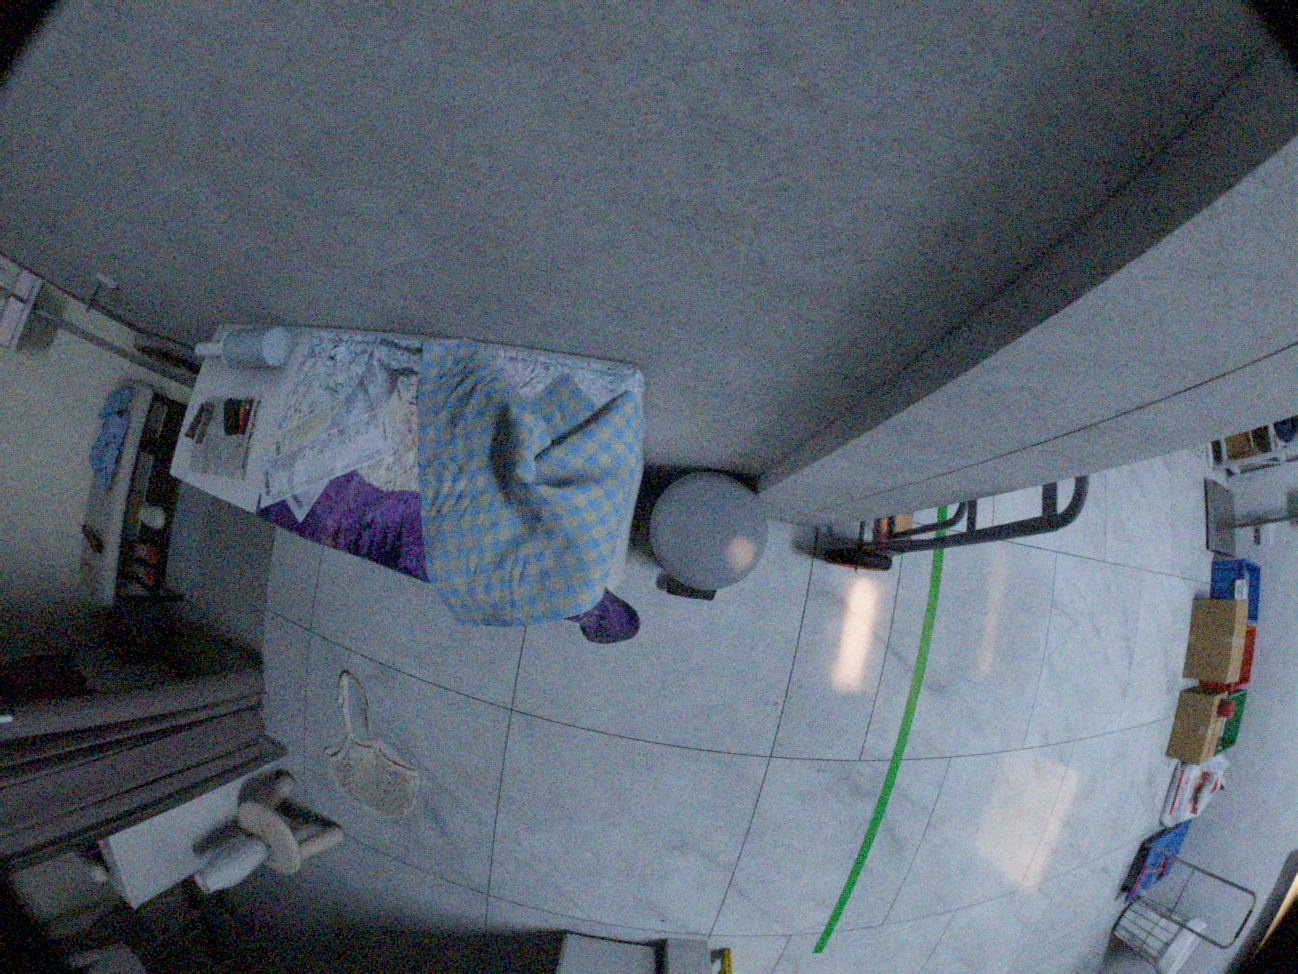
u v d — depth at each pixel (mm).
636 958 868
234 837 715
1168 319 116
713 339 379
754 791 1081
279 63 107
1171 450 217
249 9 68
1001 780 1052
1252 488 1063
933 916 934
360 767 1060
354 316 439
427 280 347
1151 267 99
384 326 461
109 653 801
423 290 366
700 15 107
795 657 1161
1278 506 828
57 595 600
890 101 123
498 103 160
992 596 1187
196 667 1086
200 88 99
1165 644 1115
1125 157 84
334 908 909
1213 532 1156
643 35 120
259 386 461
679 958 860
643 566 1208
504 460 424
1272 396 92
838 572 1206
